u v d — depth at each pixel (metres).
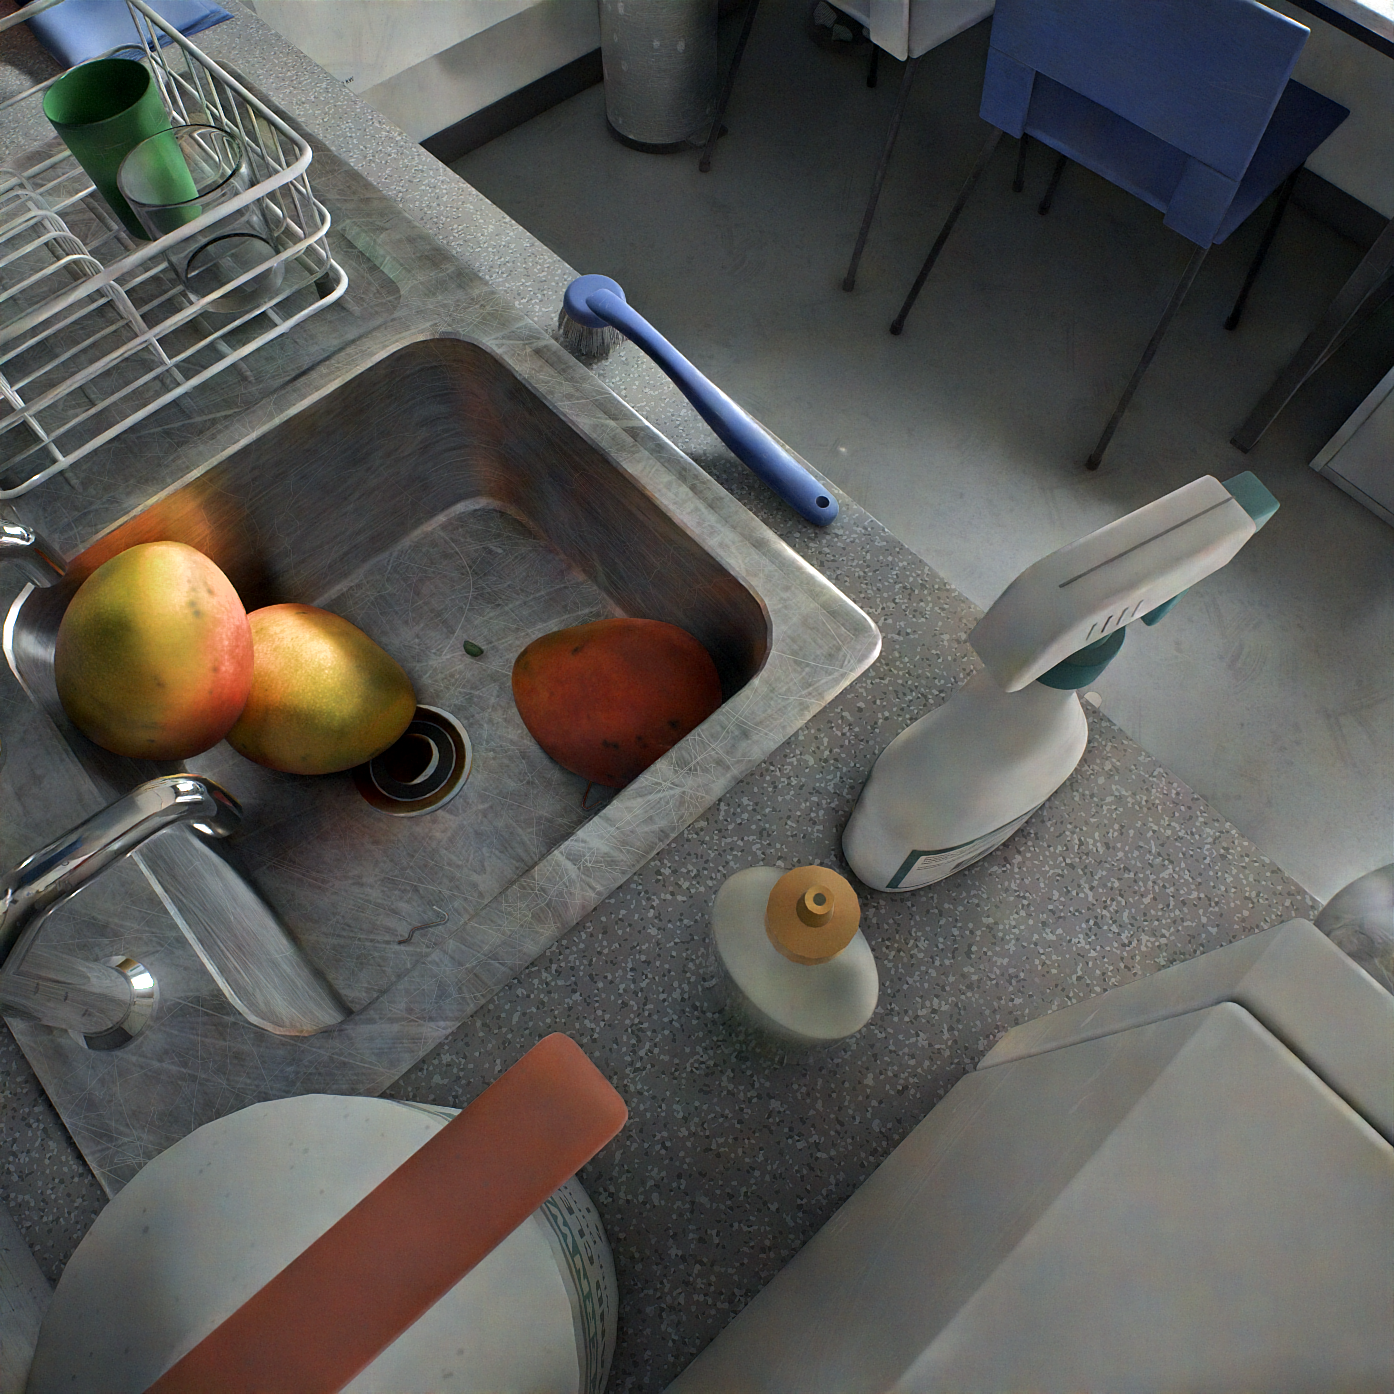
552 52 2.074
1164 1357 0.199
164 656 0.542
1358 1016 0.231
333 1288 0.207
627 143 2.098
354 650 0.659
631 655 0.628
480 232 0.722
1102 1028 0.318
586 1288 0.325
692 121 2.053
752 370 1.838
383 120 0.780
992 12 1.590
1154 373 1.842
